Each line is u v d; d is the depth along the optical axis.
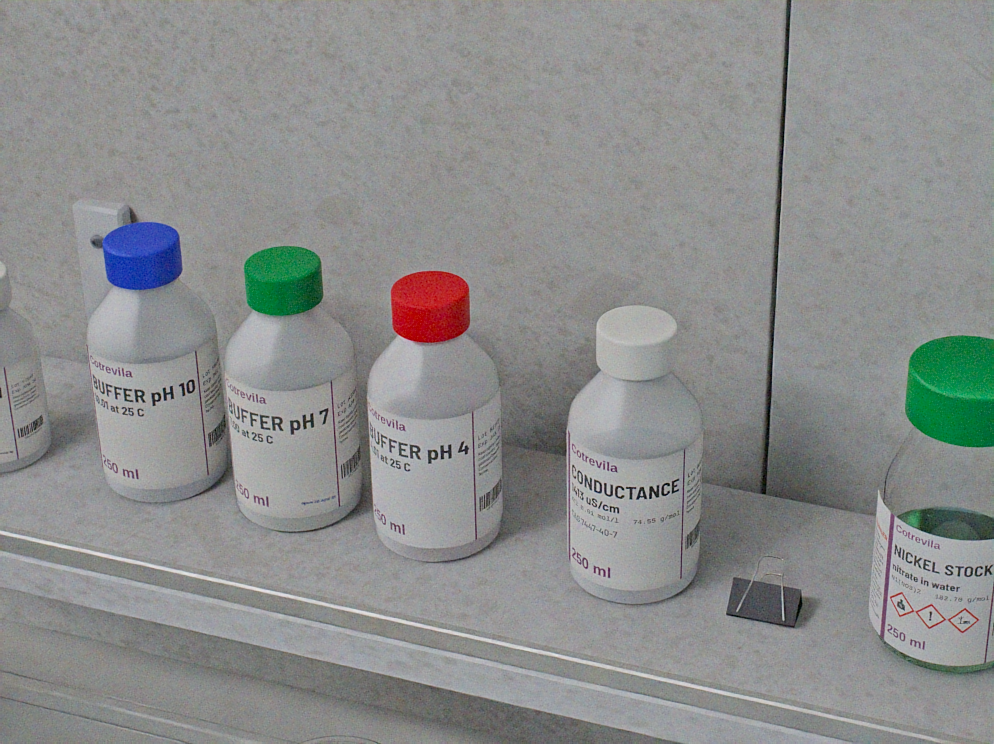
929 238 0.928
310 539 0.962
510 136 0.974
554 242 0.993
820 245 0.947
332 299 1.051
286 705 1.169
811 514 0.988
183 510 0.982
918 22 0.884
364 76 0.984
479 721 1.151
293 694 1.178
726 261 0.967
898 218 0.928
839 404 0.983
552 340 1.019
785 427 0.998
